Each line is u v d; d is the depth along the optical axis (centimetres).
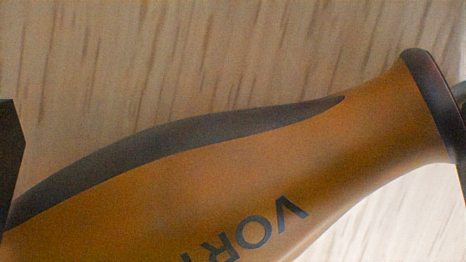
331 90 13.6
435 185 14.5
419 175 14.4
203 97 13.7
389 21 13.0
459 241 15.1
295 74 13.5
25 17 13.1
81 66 13.5
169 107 13.8
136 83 13.6
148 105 13.8
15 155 13.0
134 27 13.1
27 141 14.1
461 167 12.7
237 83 13.6
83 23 13.1
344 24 13.1
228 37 13.2
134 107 13.8
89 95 13.7
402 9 12.9
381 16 13.0
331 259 15.3
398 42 13.2
